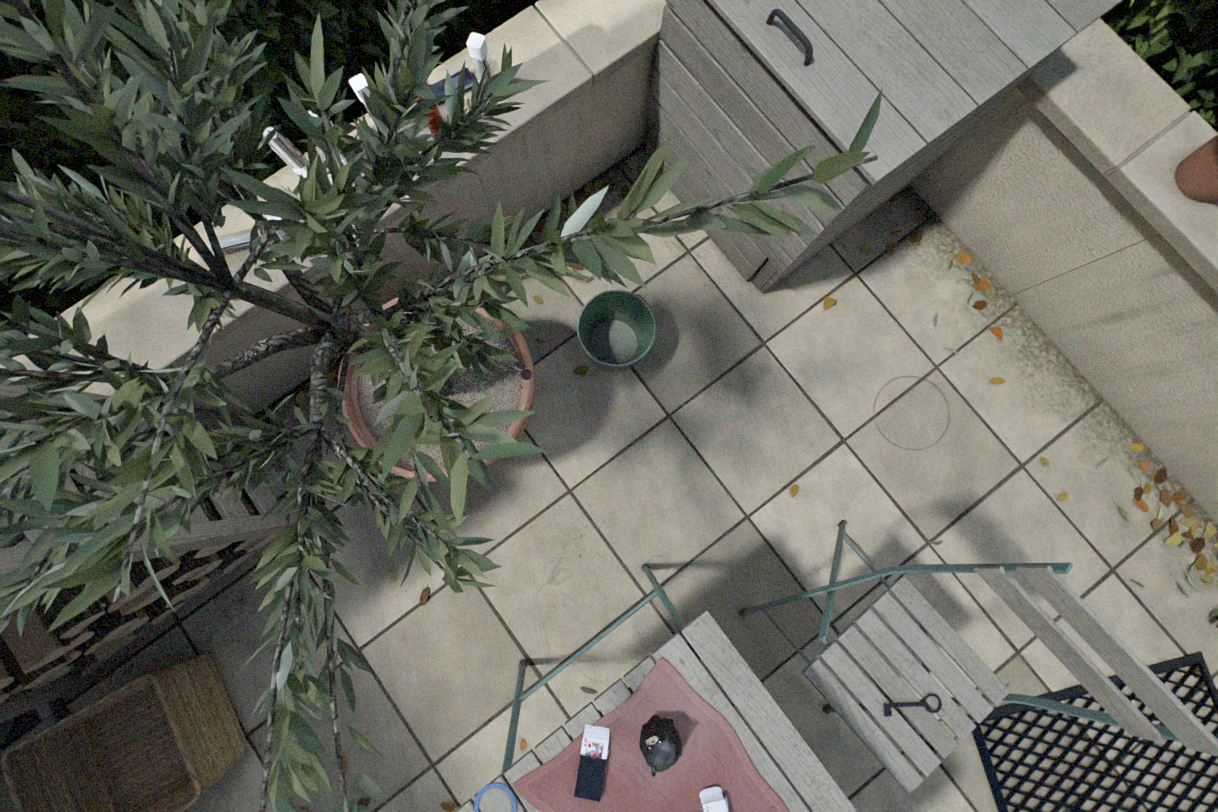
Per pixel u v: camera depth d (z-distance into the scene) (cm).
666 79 147.5
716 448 175.3
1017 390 177.7
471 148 54.4
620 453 175.5
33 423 50.4
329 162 40.5
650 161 28.3
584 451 175.4
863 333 180.8
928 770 118.4
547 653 166.2
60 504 49.0
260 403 173.6
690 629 98.7
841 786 160.1
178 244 128.6
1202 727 86.9
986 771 159.9
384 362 41.3
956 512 172.0
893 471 173.9
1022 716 161.6
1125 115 132.3
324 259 46.1
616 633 167.0
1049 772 159.3
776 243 152.8
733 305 182.7
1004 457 174.5
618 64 137.6
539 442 175.9
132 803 159.8
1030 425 176.0
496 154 142.0
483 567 53.3
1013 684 164.2
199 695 164.1
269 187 35.7
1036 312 177.8
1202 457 161.1
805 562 169.8
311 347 164.5
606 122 163.6
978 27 110.5
